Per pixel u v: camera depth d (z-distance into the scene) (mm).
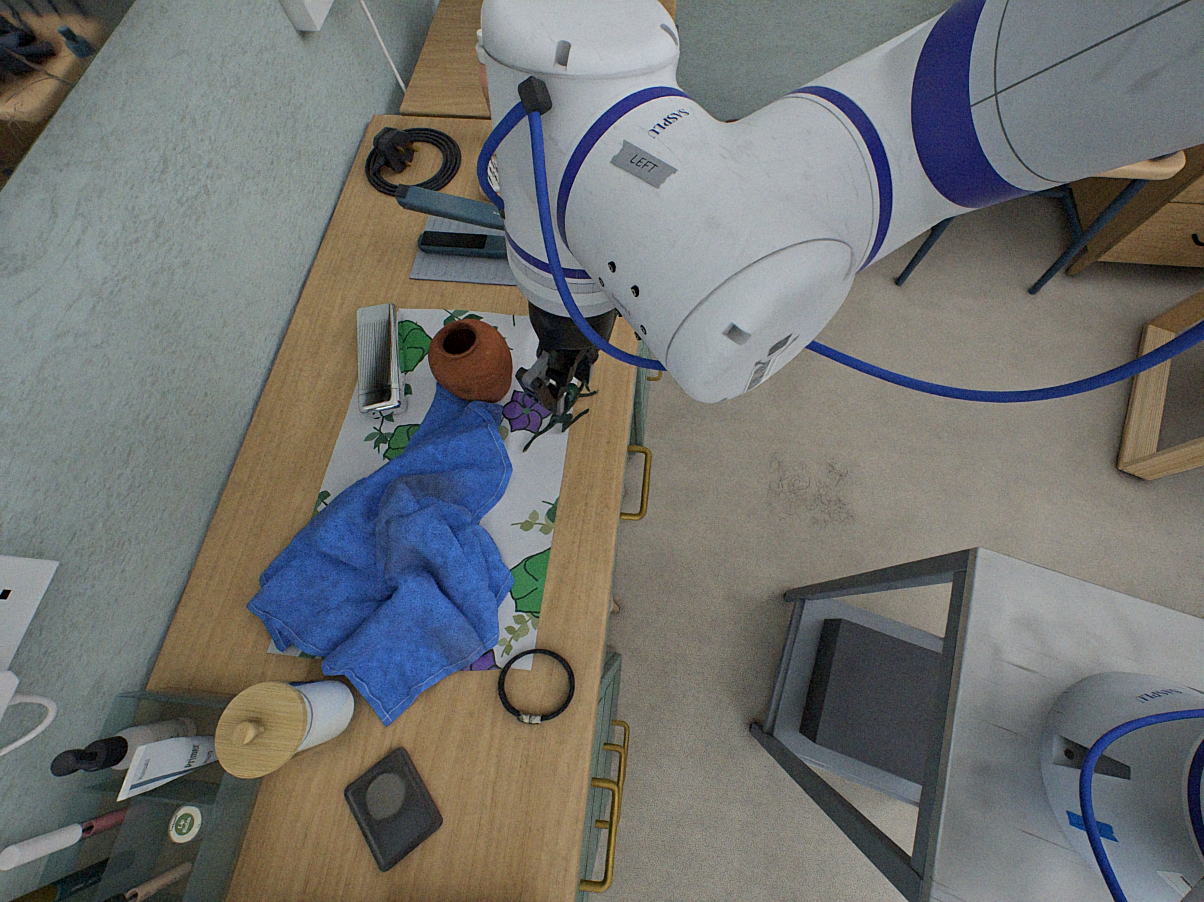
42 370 401
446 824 447
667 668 1186
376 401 566
